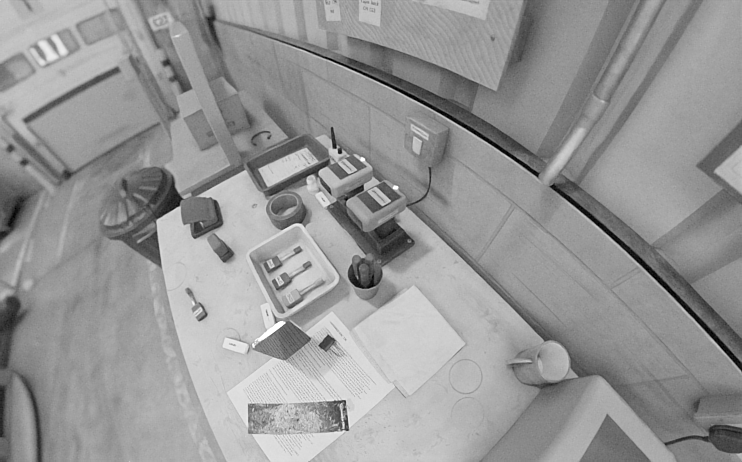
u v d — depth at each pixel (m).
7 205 1.752
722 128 0.144
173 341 1.238
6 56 1.093
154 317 1.314
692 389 0.218
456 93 0.487
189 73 0.634
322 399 0.422
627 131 0.242
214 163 0.991
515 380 0.436
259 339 0.337
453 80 0.466
